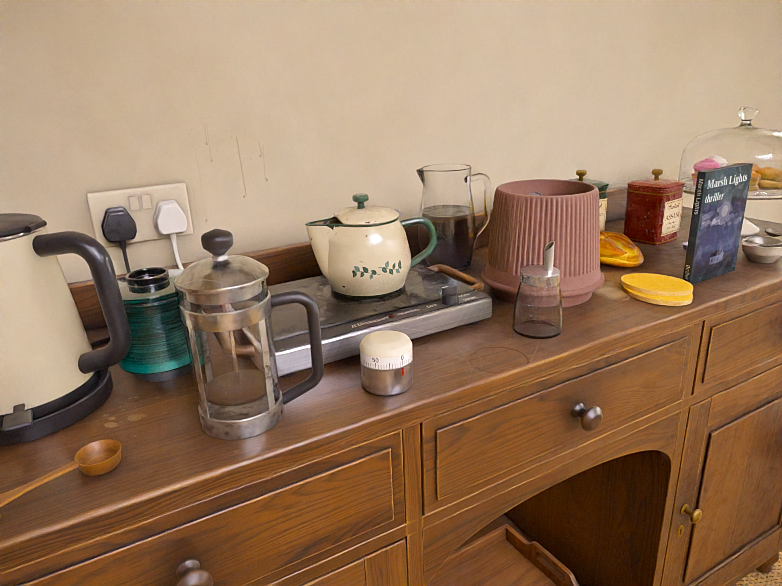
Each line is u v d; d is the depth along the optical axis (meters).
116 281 0.624
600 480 1.183
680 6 1.379
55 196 0.850
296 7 0.944
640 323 0.827
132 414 0.649
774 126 1.715
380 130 1.081
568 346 0.767
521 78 1.207
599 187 1.196
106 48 0.830
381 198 1.123
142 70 0.860
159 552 0.558
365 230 0.803
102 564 0.533
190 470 0.549
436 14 1.071
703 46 1.459
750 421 1.126
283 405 0.639
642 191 1.181
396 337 0.668
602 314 0.864
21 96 0.796
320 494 0.636
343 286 0.830
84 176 0.862
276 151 0.995
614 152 1.408
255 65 0.938
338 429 0.606
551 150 1.305
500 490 0.799
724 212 0.956
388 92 1.067
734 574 1.298
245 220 1.002
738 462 1.151
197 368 0.576
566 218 0.847
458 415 0.714
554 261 0.864
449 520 0.764
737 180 0.950
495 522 1.503
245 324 0.559
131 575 0.550
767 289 0.965
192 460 0.563
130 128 0.874
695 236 0.935
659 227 1.176
